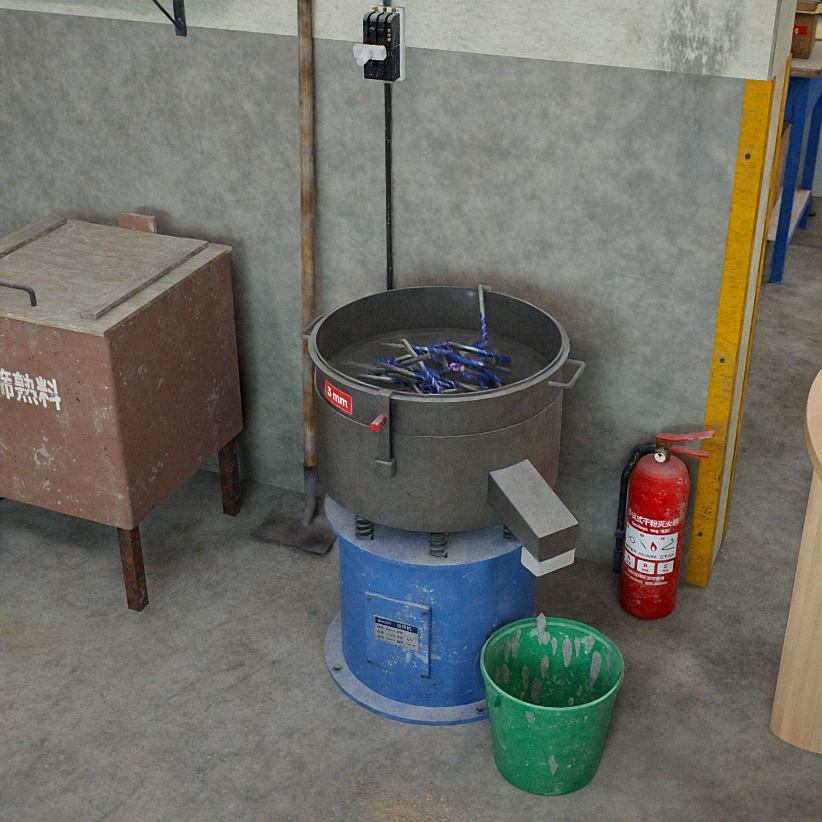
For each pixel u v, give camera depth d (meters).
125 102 3.057
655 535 2.796
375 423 2.238
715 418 2.800
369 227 2.941
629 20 2.493
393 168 2.847
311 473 3.196
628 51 2.521
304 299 3.004
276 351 3.212
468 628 2.549
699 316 2.712
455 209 2.831
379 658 2.610
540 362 2.591
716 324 2.705
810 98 4.365
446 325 2.708
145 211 3.180
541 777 2.408
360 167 2.880
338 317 2.579
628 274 2.734
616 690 2.344
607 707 2.359
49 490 2.855
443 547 2.434
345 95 2.814
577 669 2.542
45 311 2.647
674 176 2.597
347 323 2.611
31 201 3.315
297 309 3.128
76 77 3.082
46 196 3.287
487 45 2.632
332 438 2.413
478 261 2.866
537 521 2.274
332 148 2.887
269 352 3.223
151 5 2.909
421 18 2.663
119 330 2.621
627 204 2.664
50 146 3.209
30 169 3.268
